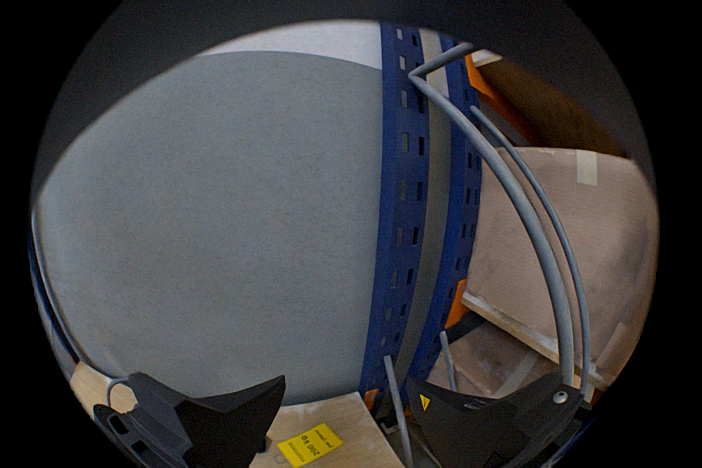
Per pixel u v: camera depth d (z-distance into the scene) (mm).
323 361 402
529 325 246
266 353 345
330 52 261
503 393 260
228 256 284
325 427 302
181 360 273
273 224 301
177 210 237
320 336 380
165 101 183
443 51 295
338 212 335
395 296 327
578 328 128
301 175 300
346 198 335
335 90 284
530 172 215
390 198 290
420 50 242
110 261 183
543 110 315
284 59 240
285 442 242
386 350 360
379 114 321
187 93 197
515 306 290
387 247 304
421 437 480
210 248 270
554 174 205
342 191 330
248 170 269
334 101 289
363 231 360
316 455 217
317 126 290
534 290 252
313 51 251
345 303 382
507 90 324
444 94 362
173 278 251
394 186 278
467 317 610
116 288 193
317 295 356
